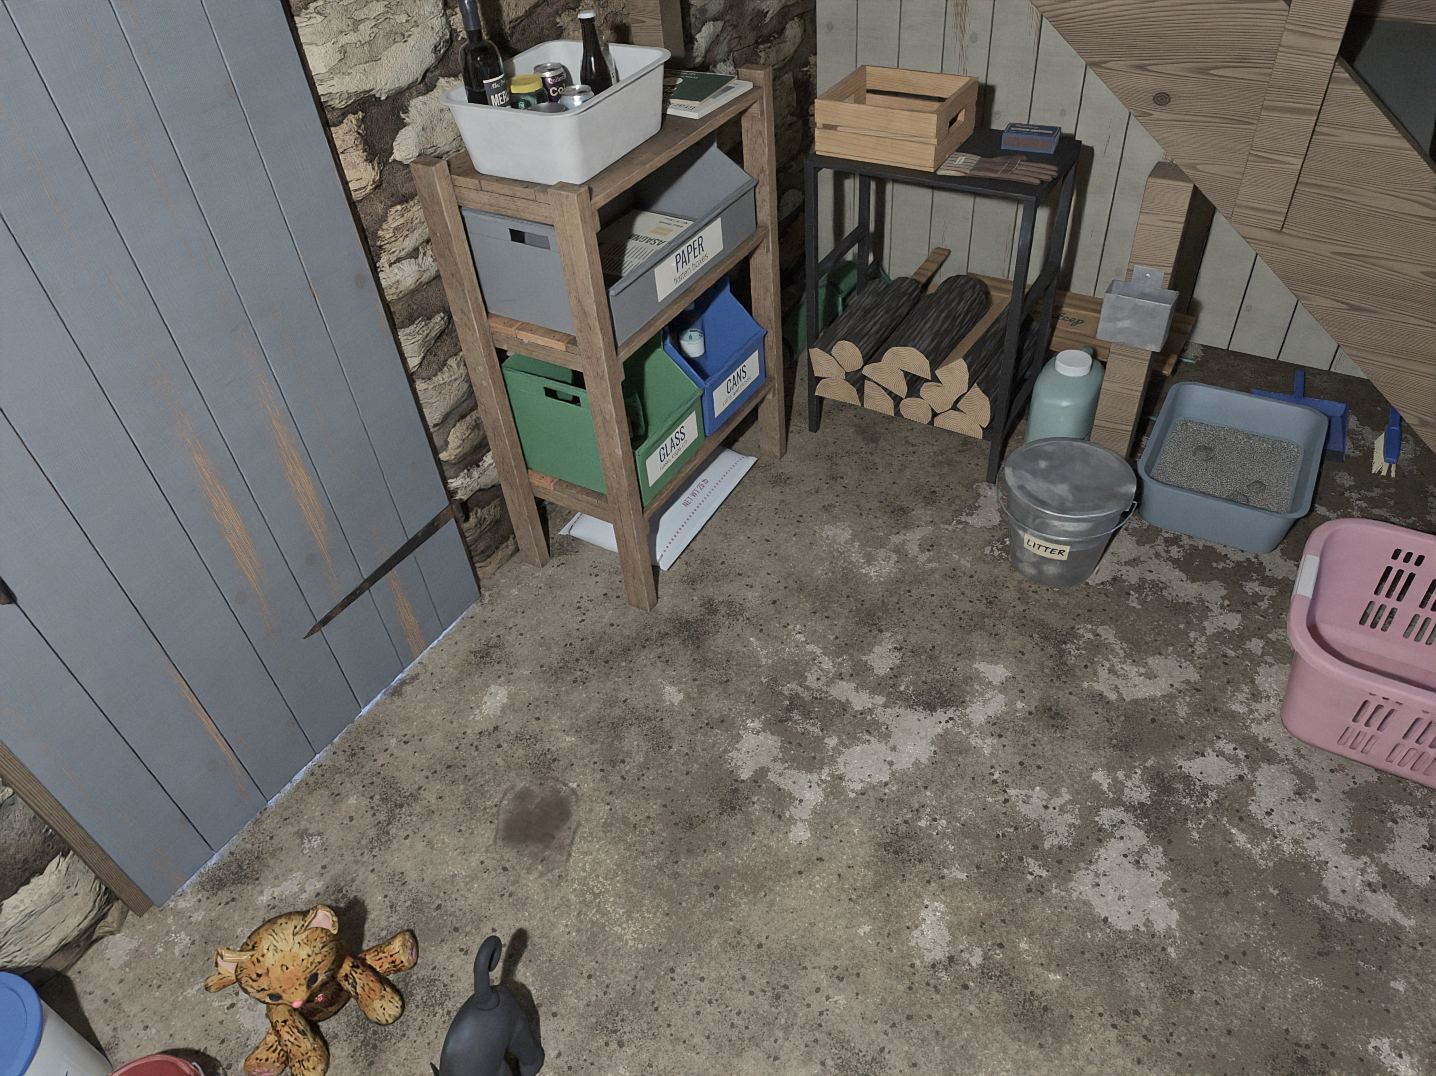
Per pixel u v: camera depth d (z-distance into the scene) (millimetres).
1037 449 2327
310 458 1884
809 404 2819
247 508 1790
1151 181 1928
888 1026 1646
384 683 2252
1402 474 2554
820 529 2568
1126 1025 1618
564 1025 1687
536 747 2124
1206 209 2798
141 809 1788
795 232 3429
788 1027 1657
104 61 1362
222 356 1655
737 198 2172
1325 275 1864
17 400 1399
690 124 1977
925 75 2367
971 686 2156
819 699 2161
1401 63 2083
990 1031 1628
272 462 1807
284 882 1929
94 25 1338
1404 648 2111
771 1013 1676
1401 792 1888
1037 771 1986
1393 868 1778
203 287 1589
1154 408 2841
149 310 1525
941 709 2117
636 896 1853
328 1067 1656
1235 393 2617
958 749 2039
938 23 2871
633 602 2399
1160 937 1720
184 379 1609
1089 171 2904
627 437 2067
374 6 1740
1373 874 1773
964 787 1972
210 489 1713
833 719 2119
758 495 2689
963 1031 1631
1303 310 2826
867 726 2099
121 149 1417
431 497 2199
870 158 2307
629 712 2175
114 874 1814
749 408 2528
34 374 1408
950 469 2708
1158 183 1923
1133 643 2209
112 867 1805
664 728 2136
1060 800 1933
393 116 1877
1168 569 2369
